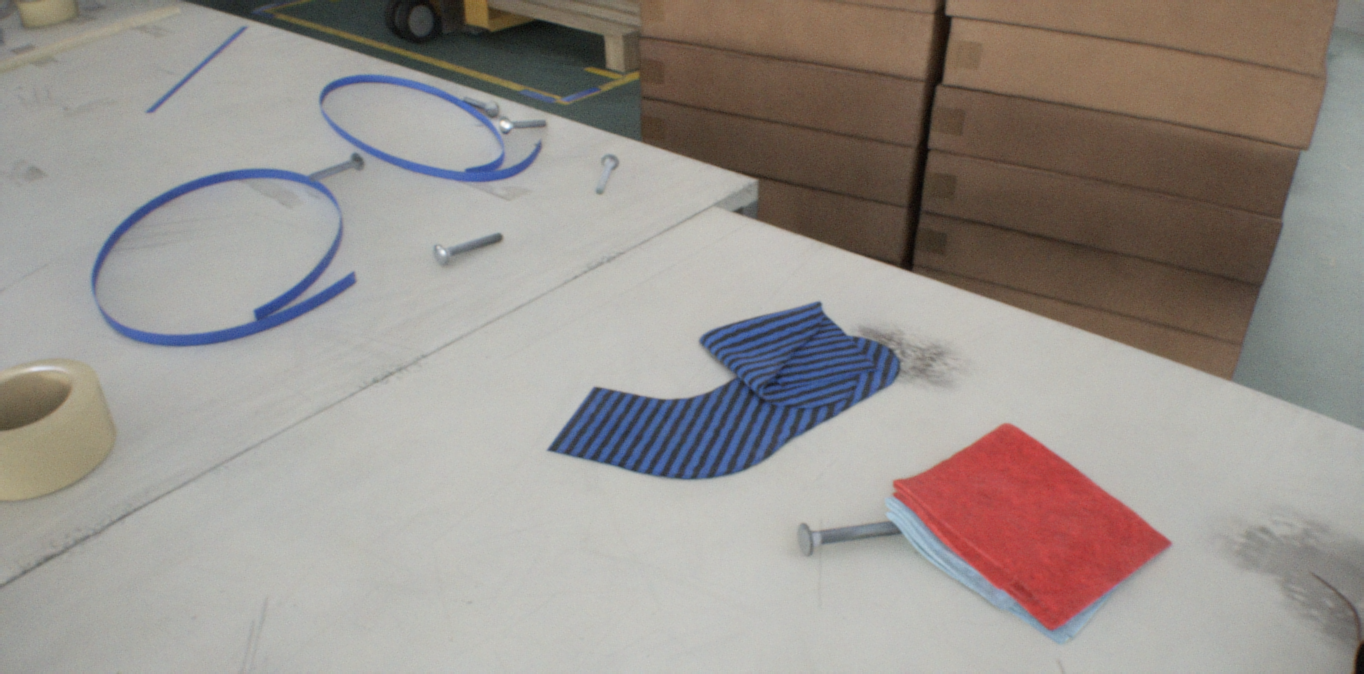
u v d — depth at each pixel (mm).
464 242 1015
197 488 692
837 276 955
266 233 1032
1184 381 804
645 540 649
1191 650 571
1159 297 1725
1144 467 712
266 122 1311
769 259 985
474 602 604
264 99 1390
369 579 621
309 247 1005
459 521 665
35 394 736
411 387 797
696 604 603
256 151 1225
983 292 1888
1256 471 707
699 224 1053
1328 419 759
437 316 891
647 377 809
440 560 634
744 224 1053
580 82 3729
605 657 569
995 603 597
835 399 776
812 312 871
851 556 637
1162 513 671
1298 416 763
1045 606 588
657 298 919
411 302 912
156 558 634
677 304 909
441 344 851
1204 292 1681
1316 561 628
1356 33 4528
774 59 1876
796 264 976
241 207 1086
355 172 1168
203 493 688
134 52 1608
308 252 995
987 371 816
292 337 860
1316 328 2240
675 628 587
